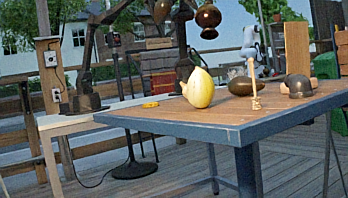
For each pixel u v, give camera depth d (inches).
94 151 117.81
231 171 93.33
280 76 145.08
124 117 32.69
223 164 101.36
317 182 73.07
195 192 81.36
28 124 102.96
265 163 95.17
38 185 103.91
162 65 127.15
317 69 117.49
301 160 91.49
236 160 37.87
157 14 43.57
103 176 105.76
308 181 74.91
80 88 52.61
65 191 94.89
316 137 113.30
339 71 54.22
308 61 33.18
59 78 103.26
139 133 124.53
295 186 73.60
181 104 37.41
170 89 119.59
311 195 66.73
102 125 46.64
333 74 103.81
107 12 49.80
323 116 147.53
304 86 27.30
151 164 108.65
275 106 25.11
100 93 119.49
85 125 45.45
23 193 96.35
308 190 69.70
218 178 74.69
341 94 26.26
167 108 35.42
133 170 103.28
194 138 22.56
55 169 43.33
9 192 98.60
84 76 52.80
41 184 104.78
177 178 94.65
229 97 37.17
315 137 113.57
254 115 22.59
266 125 20.04
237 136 18.75
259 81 34.41
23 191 98.47
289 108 22.87
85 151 115.81
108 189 92.64
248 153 37.13
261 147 113.69
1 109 98.94
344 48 52.66
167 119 26.86
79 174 112.53
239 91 35.18
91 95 52.63
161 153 127.93
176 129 24.37
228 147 121.41
